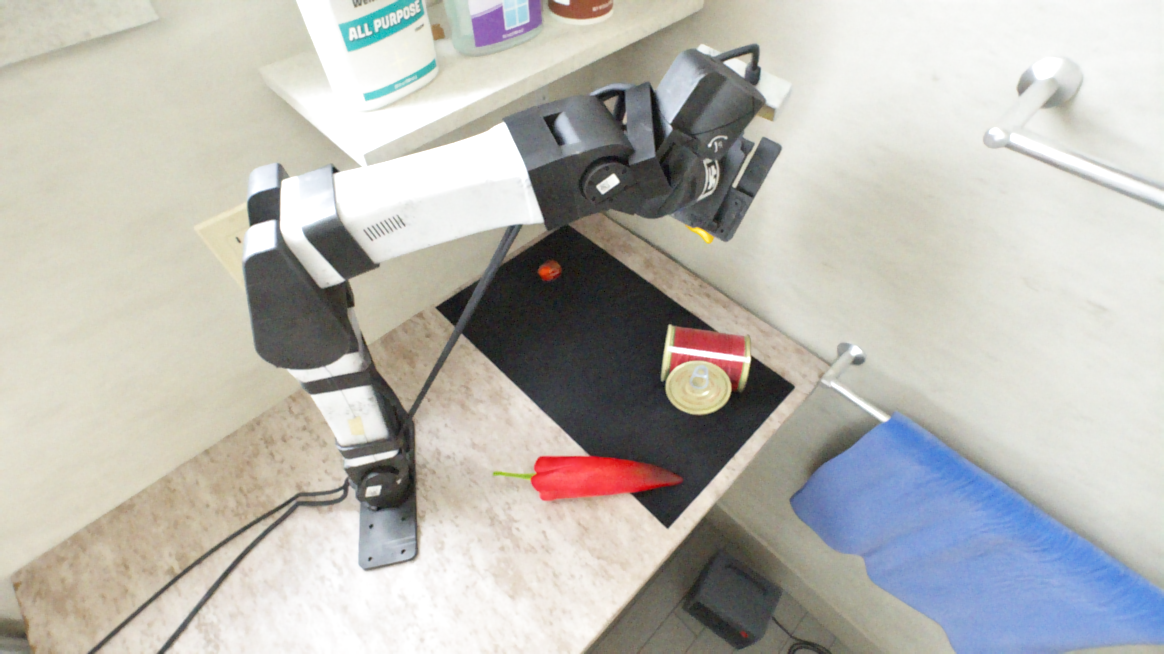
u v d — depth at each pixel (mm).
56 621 611
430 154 363
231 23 480
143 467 686
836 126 613
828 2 545
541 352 836
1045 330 574
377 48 435
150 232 533
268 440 747
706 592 1222
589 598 624
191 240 565
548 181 355
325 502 672
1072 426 612
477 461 727
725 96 362
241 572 642
